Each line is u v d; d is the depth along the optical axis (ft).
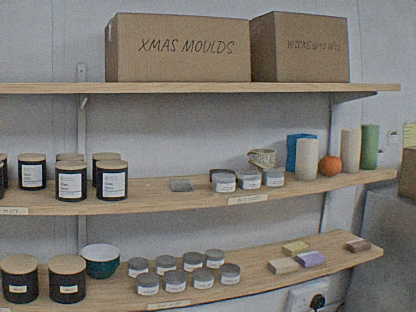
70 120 3.467
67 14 3.463
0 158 3.012
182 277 2.798
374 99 3.646
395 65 3.667
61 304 2.645
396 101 3.670
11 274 2.629
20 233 3.447
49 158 3.459
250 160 3.248
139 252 3.504
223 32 2.727
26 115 3.448
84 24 3.471
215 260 3.125
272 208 3.574
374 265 3.146
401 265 2.702
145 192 2.917
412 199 2.871
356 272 3.444
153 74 2.684
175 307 2.869
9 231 3.442
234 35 2.735
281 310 2.903
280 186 2.794
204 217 3.535
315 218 3.607
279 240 3.583
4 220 3.440
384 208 3.168
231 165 3.546
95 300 2.707
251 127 3.555
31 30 3.448
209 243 3.540
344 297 3.652
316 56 2.762
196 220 3.531
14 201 2.685
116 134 3.488
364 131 3.010
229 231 3.550
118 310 2.624
